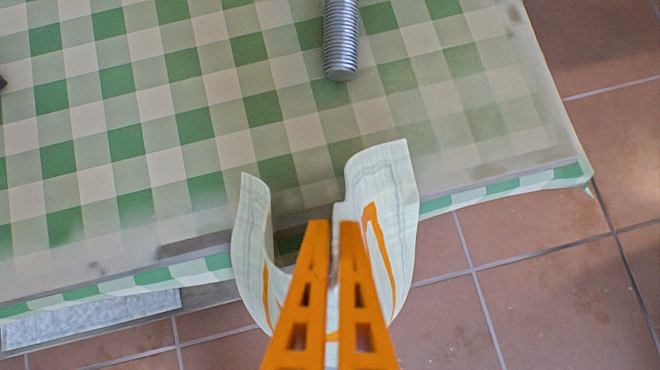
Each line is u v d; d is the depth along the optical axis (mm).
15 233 241
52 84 261
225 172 245
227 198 242
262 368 72
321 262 90
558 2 1126
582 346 933
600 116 1051
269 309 223
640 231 985
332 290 95
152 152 249
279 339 77
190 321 968
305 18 266
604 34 1101
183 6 271
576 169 250
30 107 258
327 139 248
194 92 257
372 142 247
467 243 990
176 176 246
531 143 244
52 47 267
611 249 978
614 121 1047
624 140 1036
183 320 969
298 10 268
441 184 240
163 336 962
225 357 948
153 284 248
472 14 264
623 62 1082
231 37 265
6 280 235
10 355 769
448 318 954
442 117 249
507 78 253
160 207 242
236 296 781
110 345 961
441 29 262
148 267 237
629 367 920
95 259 237
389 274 239
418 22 264
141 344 959
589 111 1055
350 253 92
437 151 245
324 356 78
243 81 258
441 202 246
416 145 246
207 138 250
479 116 249
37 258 237
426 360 936
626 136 1038
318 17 266
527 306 955
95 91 259
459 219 1003
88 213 242
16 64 265
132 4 272
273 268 128
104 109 256
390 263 242
